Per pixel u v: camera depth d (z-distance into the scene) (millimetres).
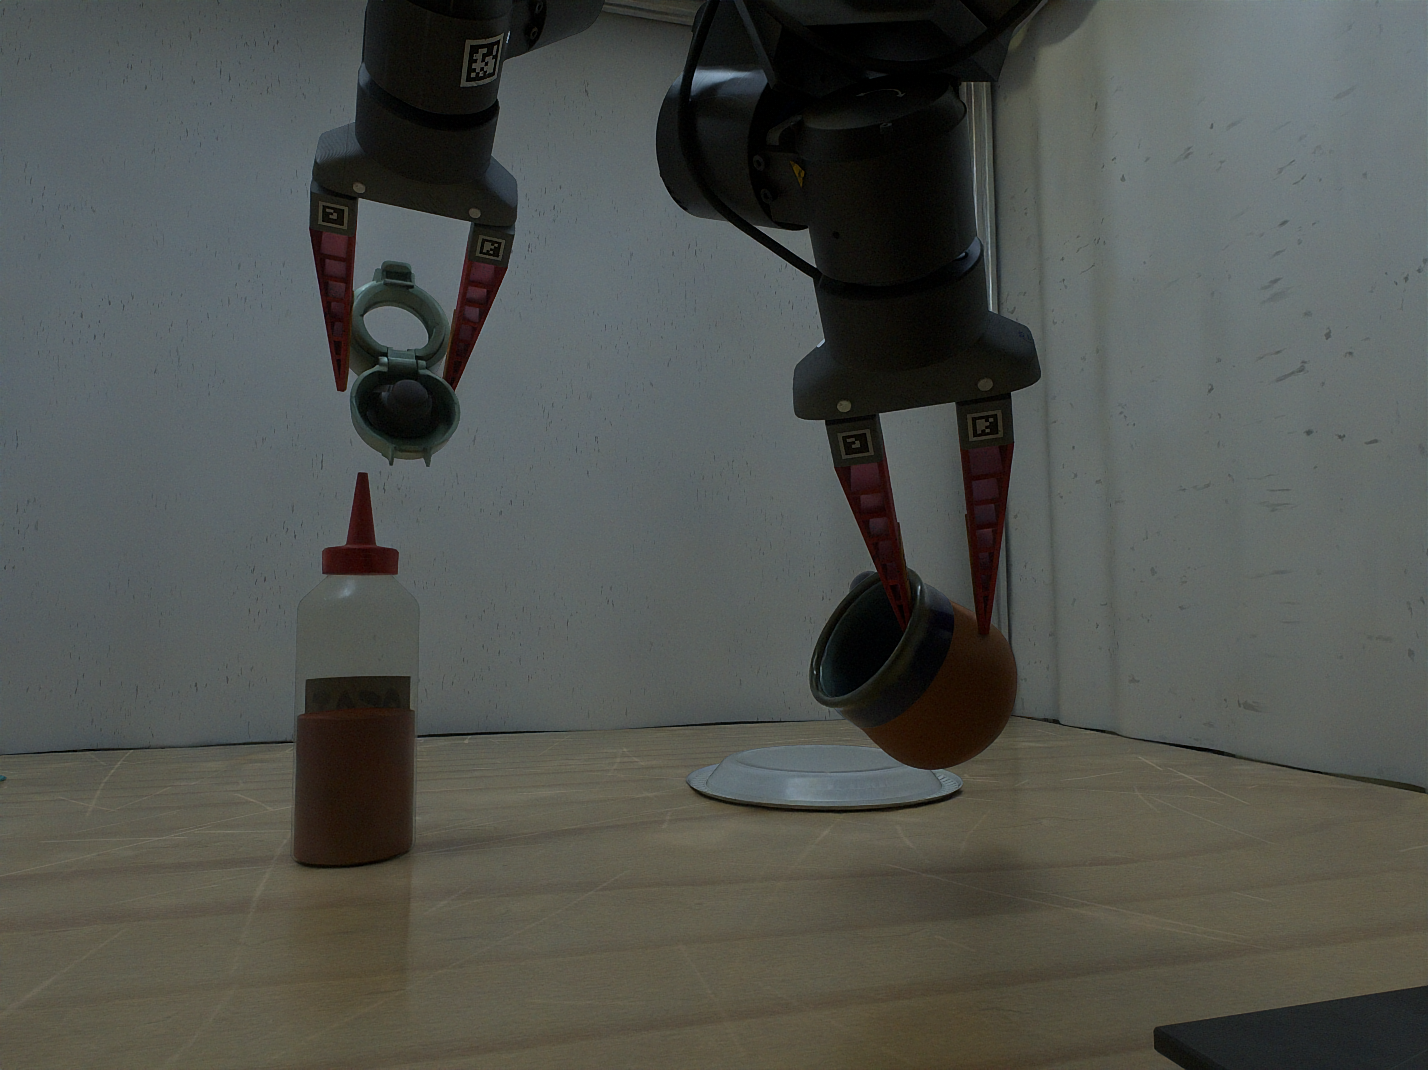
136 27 1038
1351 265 779
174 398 1010
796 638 1187
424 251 1102
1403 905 434
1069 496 1116
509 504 1115
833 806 641
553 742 998
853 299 332
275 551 1037
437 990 345
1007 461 389
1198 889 461
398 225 1091
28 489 967
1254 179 863
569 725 1095
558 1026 314
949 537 1253
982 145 1276
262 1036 308
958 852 534
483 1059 291
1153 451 990
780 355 1218
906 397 364
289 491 1045
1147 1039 301
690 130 345
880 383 361
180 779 791
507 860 525
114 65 1028
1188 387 950
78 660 977
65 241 996
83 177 1007
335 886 477
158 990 347
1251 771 789
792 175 324
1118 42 1048
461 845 559
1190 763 832
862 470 417
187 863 524
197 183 1033
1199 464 935
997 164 1285
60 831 604
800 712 1178
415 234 1099
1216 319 909
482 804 678
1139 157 1019
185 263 1023
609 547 1121
